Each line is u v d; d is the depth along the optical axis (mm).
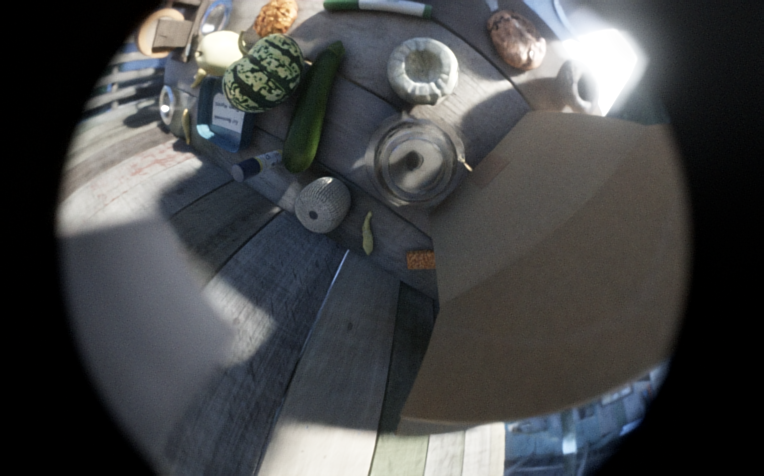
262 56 91
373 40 130
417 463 137
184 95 167
